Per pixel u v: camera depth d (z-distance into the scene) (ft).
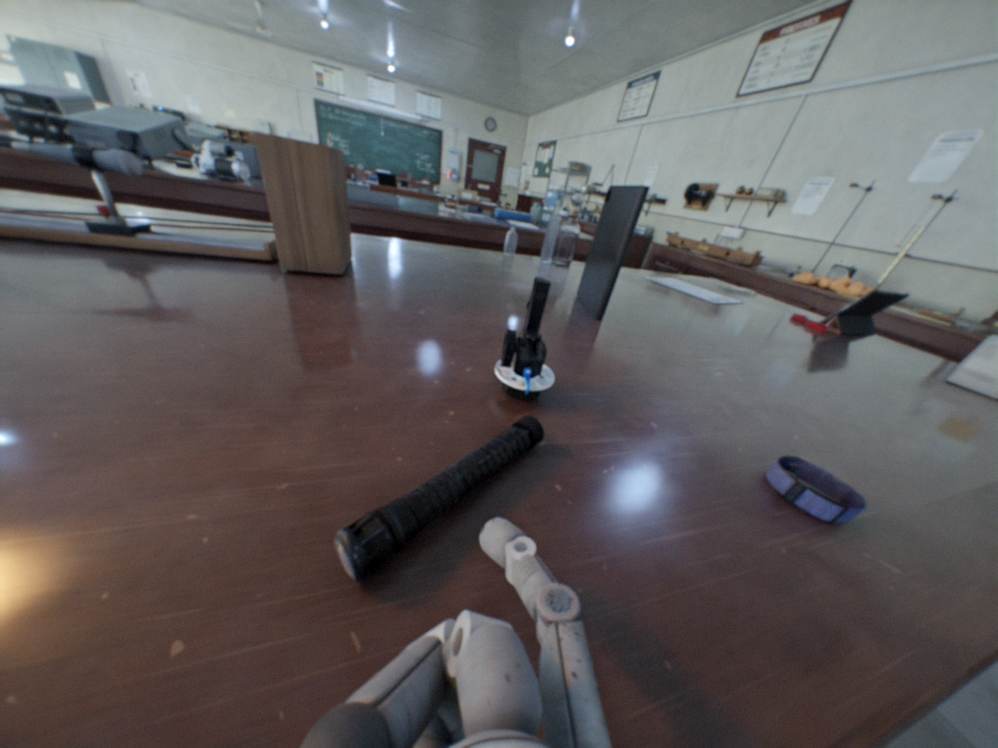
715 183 11.868
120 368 0.982
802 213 9.379
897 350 2.995
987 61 6.403
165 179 5.031
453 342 1.535
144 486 0.680
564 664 0.341
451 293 2.187
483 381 1.276
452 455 0.906
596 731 0.289
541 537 0.734
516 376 1.192
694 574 0.720
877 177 7.911
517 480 0.867
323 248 1.970
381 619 0.551
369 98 24.884
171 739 0.406
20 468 0.668
